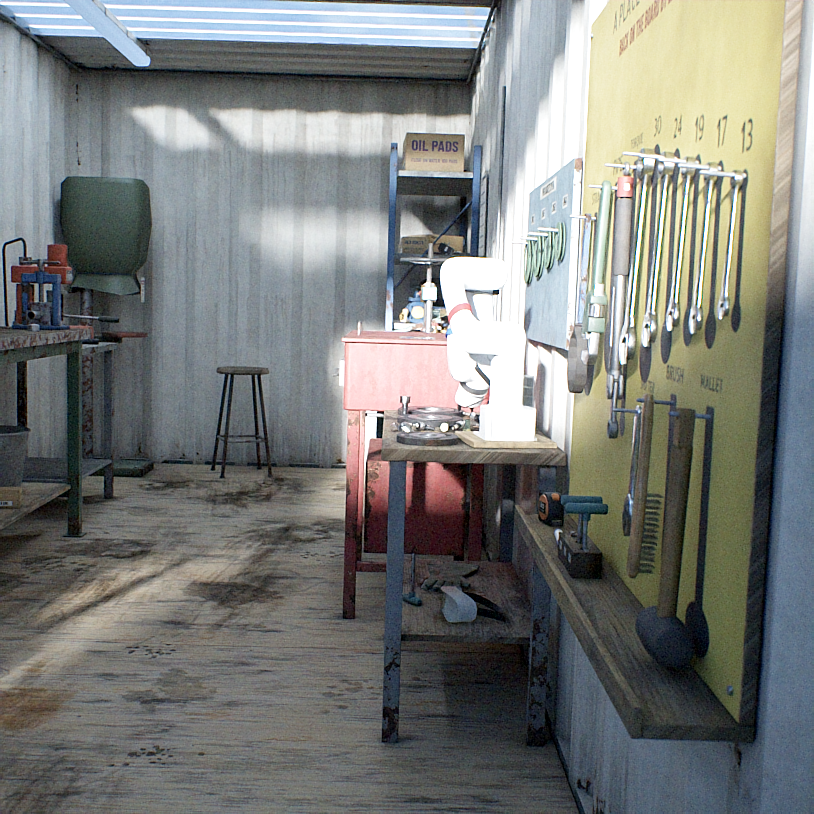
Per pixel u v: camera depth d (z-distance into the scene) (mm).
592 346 1979
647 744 1756
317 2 4992
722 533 1298
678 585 1377
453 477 3657
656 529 1616
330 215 6602
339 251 6637
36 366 5913
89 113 6564
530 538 2121
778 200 1157
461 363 2752
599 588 1793
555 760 2540
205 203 6592
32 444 5898
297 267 6650
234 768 2445
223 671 3070
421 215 6603
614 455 1932
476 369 2759
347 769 2457
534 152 3373
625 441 1846
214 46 5854
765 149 1185
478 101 5972
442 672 3116
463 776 2439
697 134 1457
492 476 4513
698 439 1410
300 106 6547
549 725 2744
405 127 6575
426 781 2408
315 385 6731
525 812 2276
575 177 2471
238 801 2286
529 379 2899
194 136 6558
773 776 1187
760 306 1187
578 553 1850
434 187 6031
